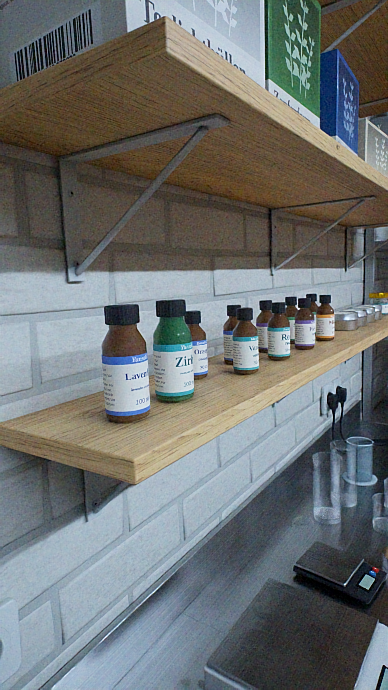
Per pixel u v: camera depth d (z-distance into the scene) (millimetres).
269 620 656
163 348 498
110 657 603
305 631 635
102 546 601
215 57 329
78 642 576
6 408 473
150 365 664
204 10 385
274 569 837
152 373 668
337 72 691
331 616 660
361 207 1005
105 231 576
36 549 514
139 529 666
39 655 528
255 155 532
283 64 540
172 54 289
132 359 434
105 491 604
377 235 1774
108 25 328
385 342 1998
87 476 562
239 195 790
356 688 557
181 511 754
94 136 440
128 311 433
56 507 533
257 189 742
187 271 732
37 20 372
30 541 509
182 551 760
